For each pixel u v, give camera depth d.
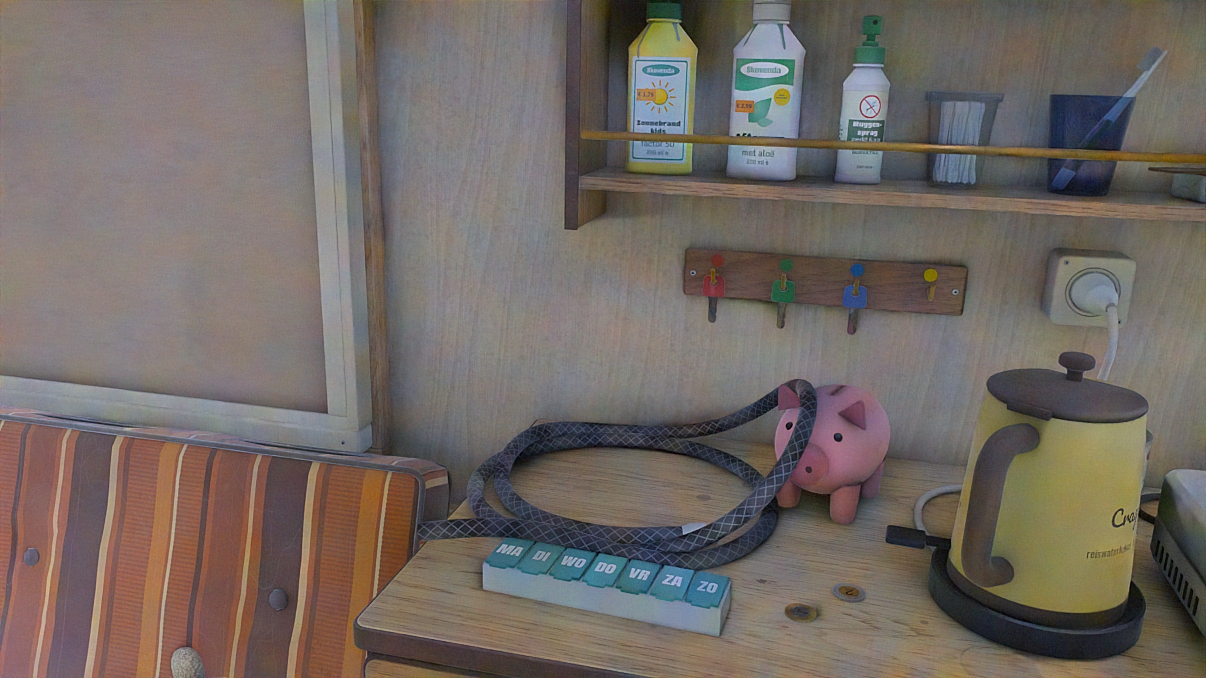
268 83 1.001
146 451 1.018
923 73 0.889
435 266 1.066
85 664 1.021
